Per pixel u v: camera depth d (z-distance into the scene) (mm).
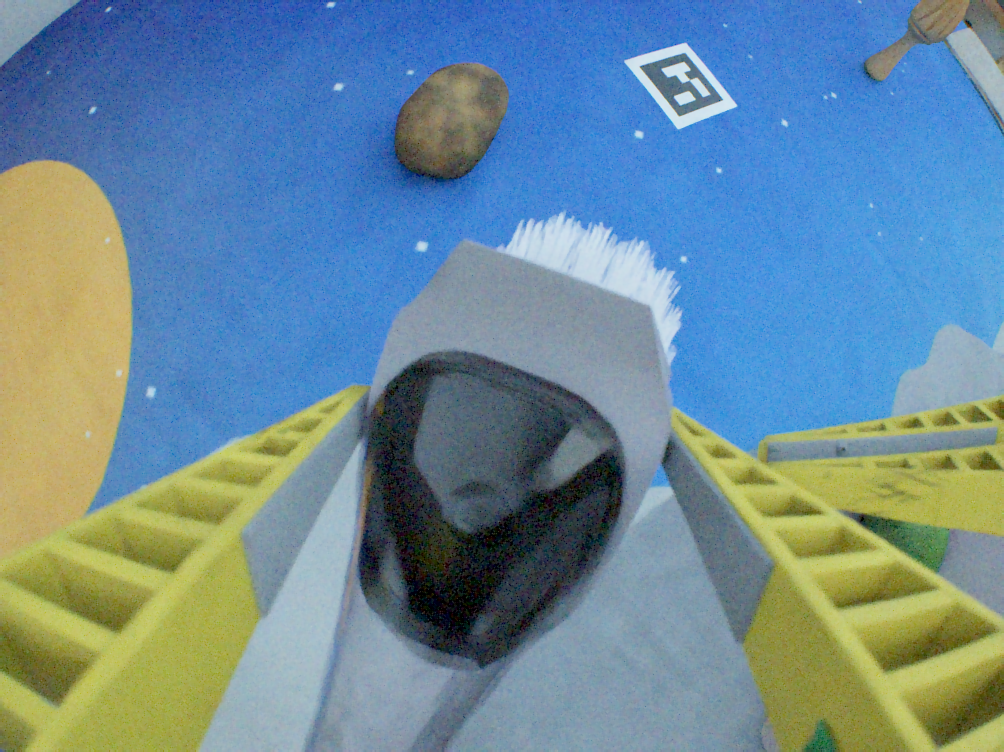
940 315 348
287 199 289
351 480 275
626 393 88
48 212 265
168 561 51
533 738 267
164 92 287
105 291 266
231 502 60
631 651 281
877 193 353
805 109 353
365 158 299
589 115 322
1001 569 227
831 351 324
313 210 291
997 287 371
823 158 348
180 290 274
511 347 91
